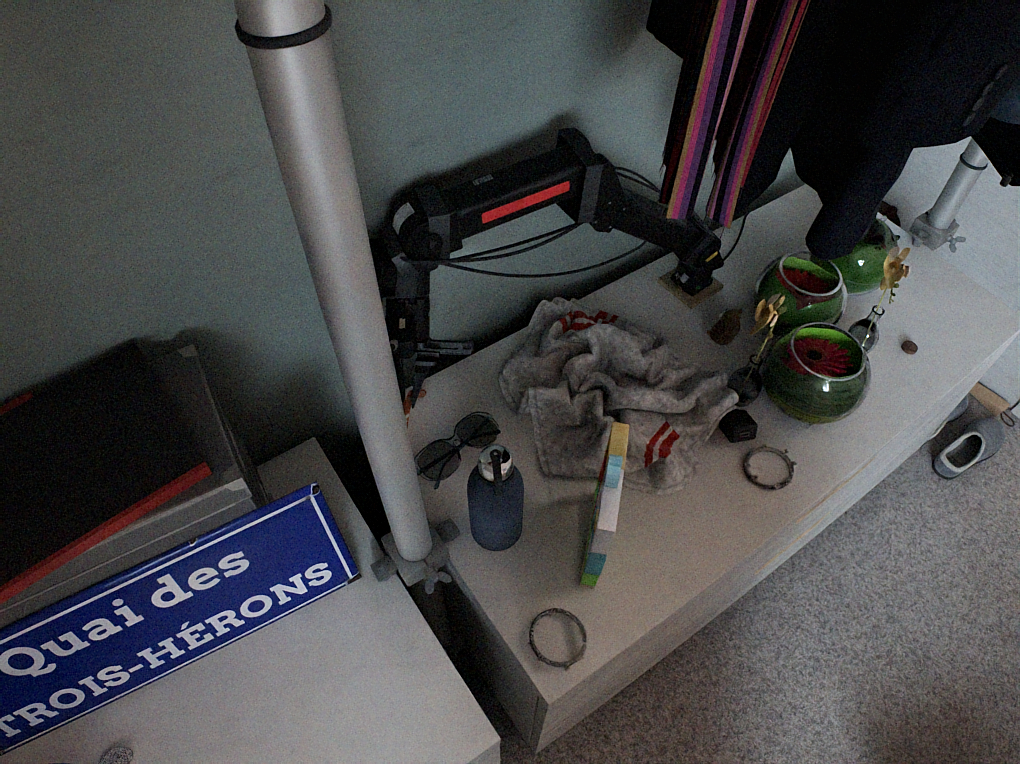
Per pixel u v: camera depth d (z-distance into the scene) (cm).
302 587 82.9
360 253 45.9
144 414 69.9
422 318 87.8
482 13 74.8
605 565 89.8
